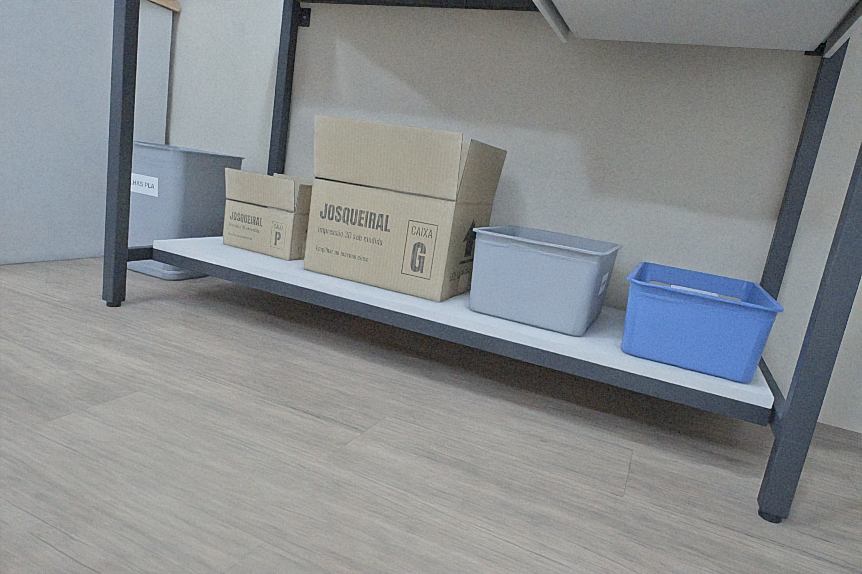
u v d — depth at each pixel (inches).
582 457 36.00
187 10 71.41
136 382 36.84
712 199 50.74
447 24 58.40
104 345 42.09
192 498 25.98
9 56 55.64
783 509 31.24
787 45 42.51
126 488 25.97
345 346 50.20
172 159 59.41
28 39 56.83
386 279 47.17
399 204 45.88
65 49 60.25
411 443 34.37
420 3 57.55
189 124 73.50
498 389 45.53
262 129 69.07
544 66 55.09
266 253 54.12
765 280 48.24
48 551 21.53
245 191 54.18
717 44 44.95
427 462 32.42
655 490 33.25
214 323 50.94
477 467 32.73
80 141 63.85
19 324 43.62
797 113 47.47
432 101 60.04
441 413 39.32
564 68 54.38
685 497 32.98
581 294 40.54
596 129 53.90
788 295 49.31
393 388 42.42
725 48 48.95
